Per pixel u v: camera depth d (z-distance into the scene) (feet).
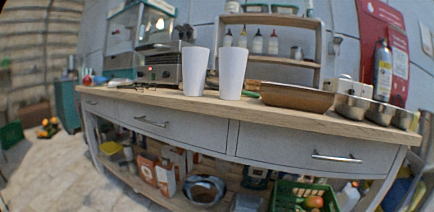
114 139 4.298
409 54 1.321
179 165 2.694
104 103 2.087
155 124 1.459
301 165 1.145
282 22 2.416
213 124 1.372
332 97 0.973
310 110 1.110
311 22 2.055
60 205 1.481
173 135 1.583
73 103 4.630
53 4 3.496
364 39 2.028
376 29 1.777
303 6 2.489
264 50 3.091
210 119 1.373
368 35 1.944
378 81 1.795
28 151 2.208
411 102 1.612
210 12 3.311
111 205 2.265
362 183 2.392
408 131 0.620
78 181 2.497
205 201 2.322
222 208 2.193
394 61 1.676
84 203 1.956
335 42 2.300
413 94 1.533
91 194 2.310
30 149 2.382
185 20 3.600
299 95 1.078
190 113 1.439
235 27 3.195
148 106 1.642
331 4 2.131
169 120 1.559
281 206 2.155
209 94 1.687
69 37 6.152
